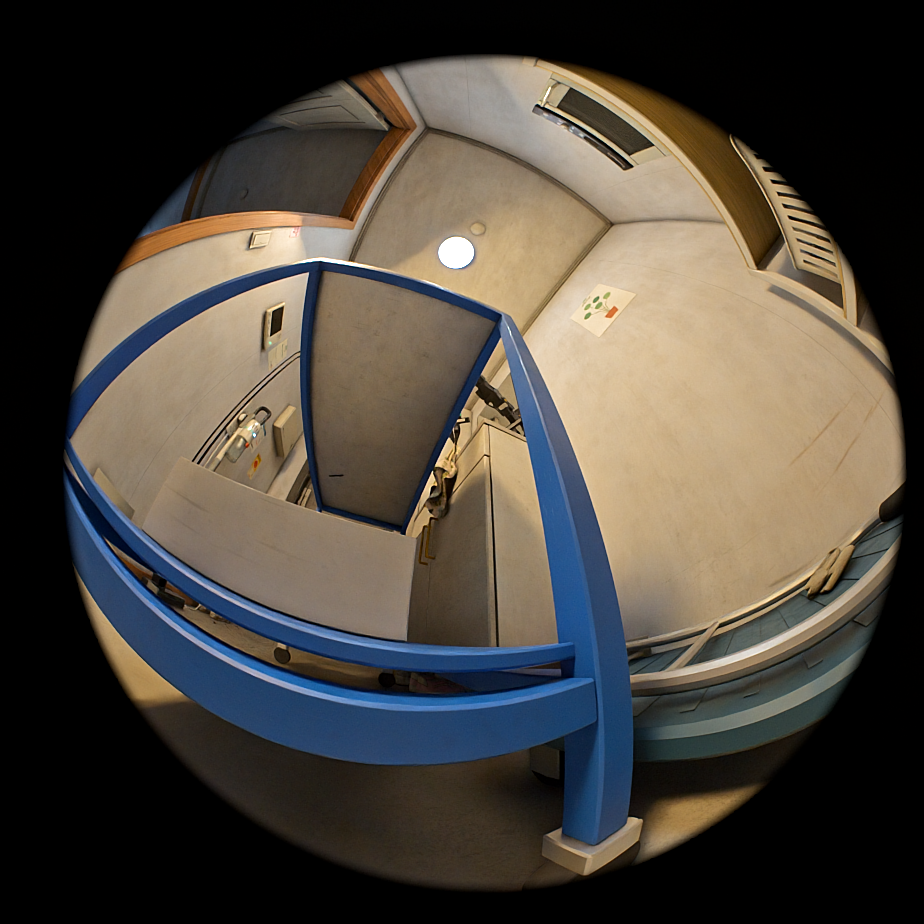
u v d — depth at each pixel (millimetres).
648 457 581
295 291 841
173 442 387
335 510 1007
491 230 1129
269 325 774
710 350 424
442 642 539
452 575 626
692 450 458
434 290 375
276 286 657
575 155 383
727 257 288
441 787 109
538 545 596
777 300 174
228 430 785
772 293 181
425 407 623
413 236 1126
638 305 713
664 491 509
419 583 872
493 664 69
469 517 652
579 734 56
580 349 1024
